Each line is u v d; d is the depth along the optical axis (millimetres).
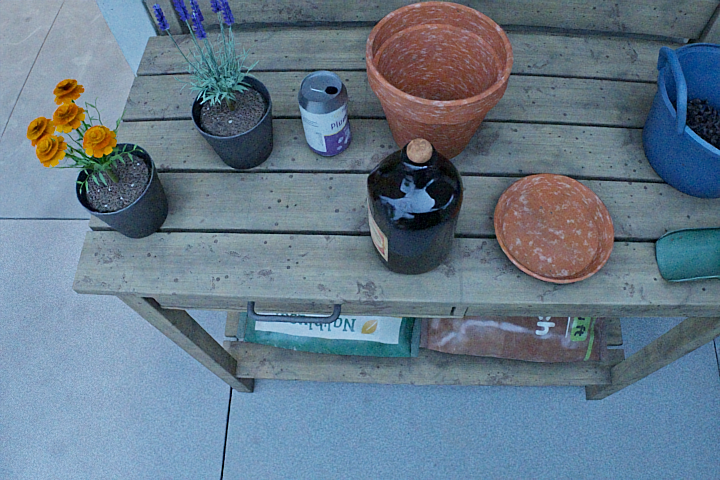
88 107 1974
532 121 821
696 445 1396
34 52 2130
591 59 873
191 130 827
